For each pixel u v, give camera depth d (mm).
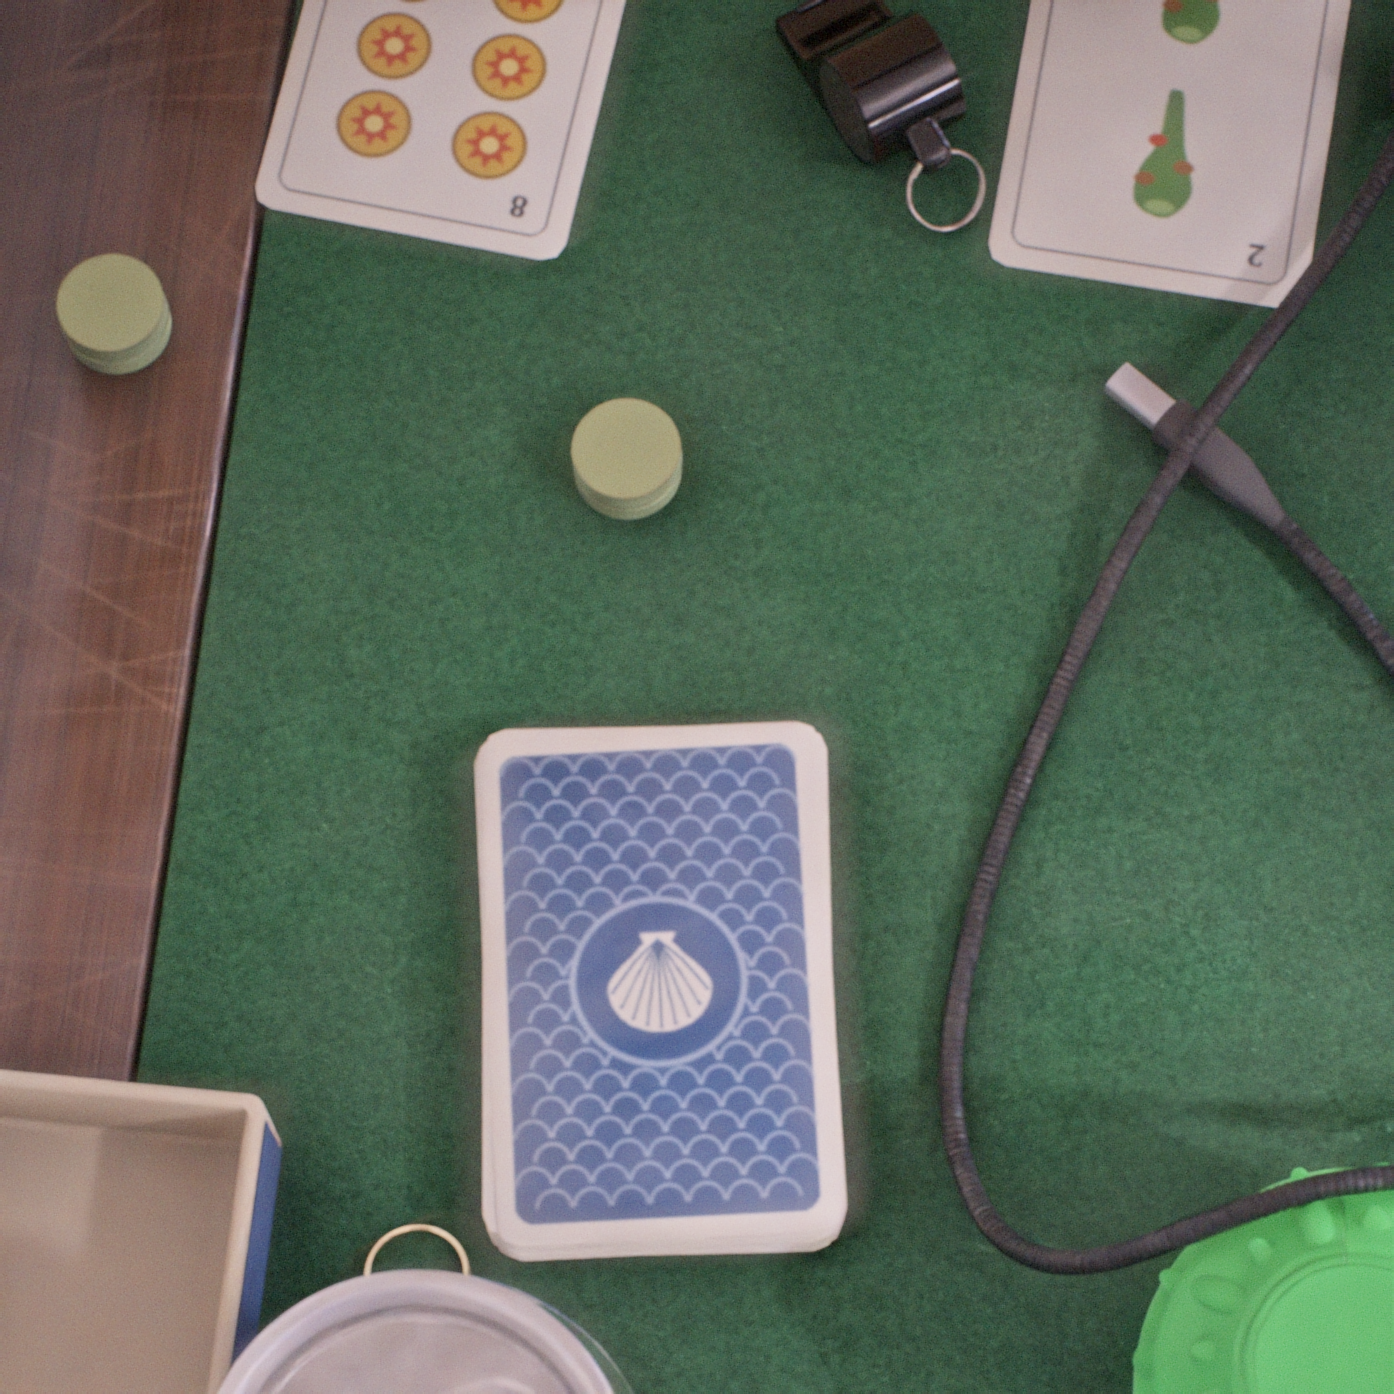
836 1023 715
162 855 726
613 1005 702
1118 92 762
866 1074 712
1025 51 764
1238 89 762
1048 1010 715
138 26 768
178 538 741
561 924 706
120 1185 704
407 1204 707
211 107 764
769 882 708
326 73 765
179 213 758
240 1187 679
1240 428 744
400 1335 545
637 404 736
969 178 758
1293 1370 628
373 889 723
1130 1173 707
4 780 729
